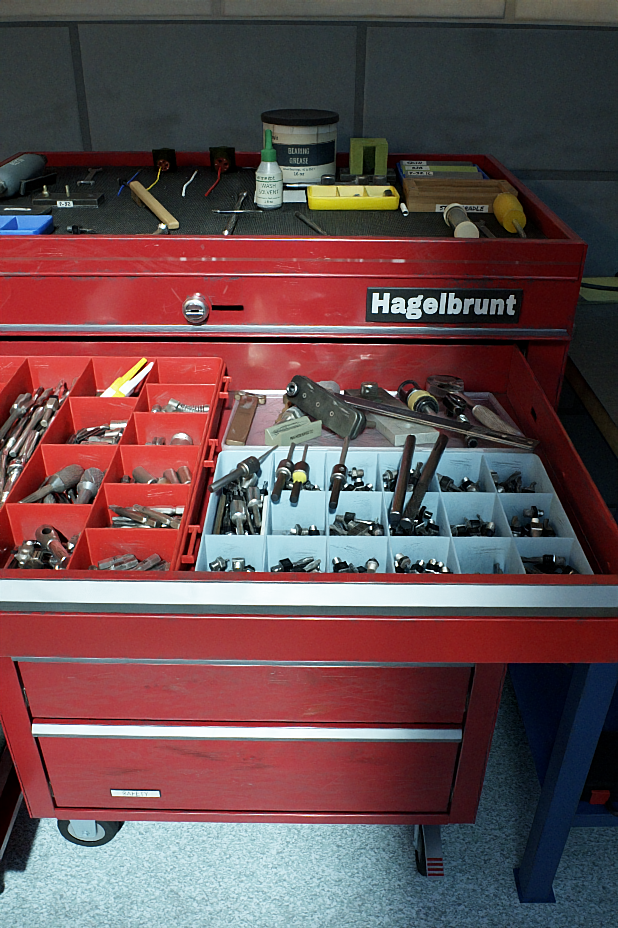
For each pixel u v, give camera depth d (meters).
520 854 1.298
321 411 0.671
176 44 1.074
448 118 1.122
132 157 1.109
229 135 1.137
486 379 0.790
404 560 0.523
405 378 0.790
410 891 1.243
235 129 1.132
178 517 0.574
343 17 1.057
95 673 1.021
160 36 1.068
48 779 1.146
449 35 1.066
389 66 1.087
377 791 1.145
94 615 0.473
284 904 1.224
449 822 1.181
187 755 1.106
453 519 0.587
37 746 1.099
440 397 0.778
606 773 1.128
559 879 1.260
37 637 0.482
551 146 1.141
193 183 1.014
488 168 1.083
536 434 0.690
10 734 1.083
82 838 1.291
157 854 1.294
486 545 0.532
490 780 1.422
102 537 0.535
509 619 0.472
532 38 1.067
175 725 1.066
